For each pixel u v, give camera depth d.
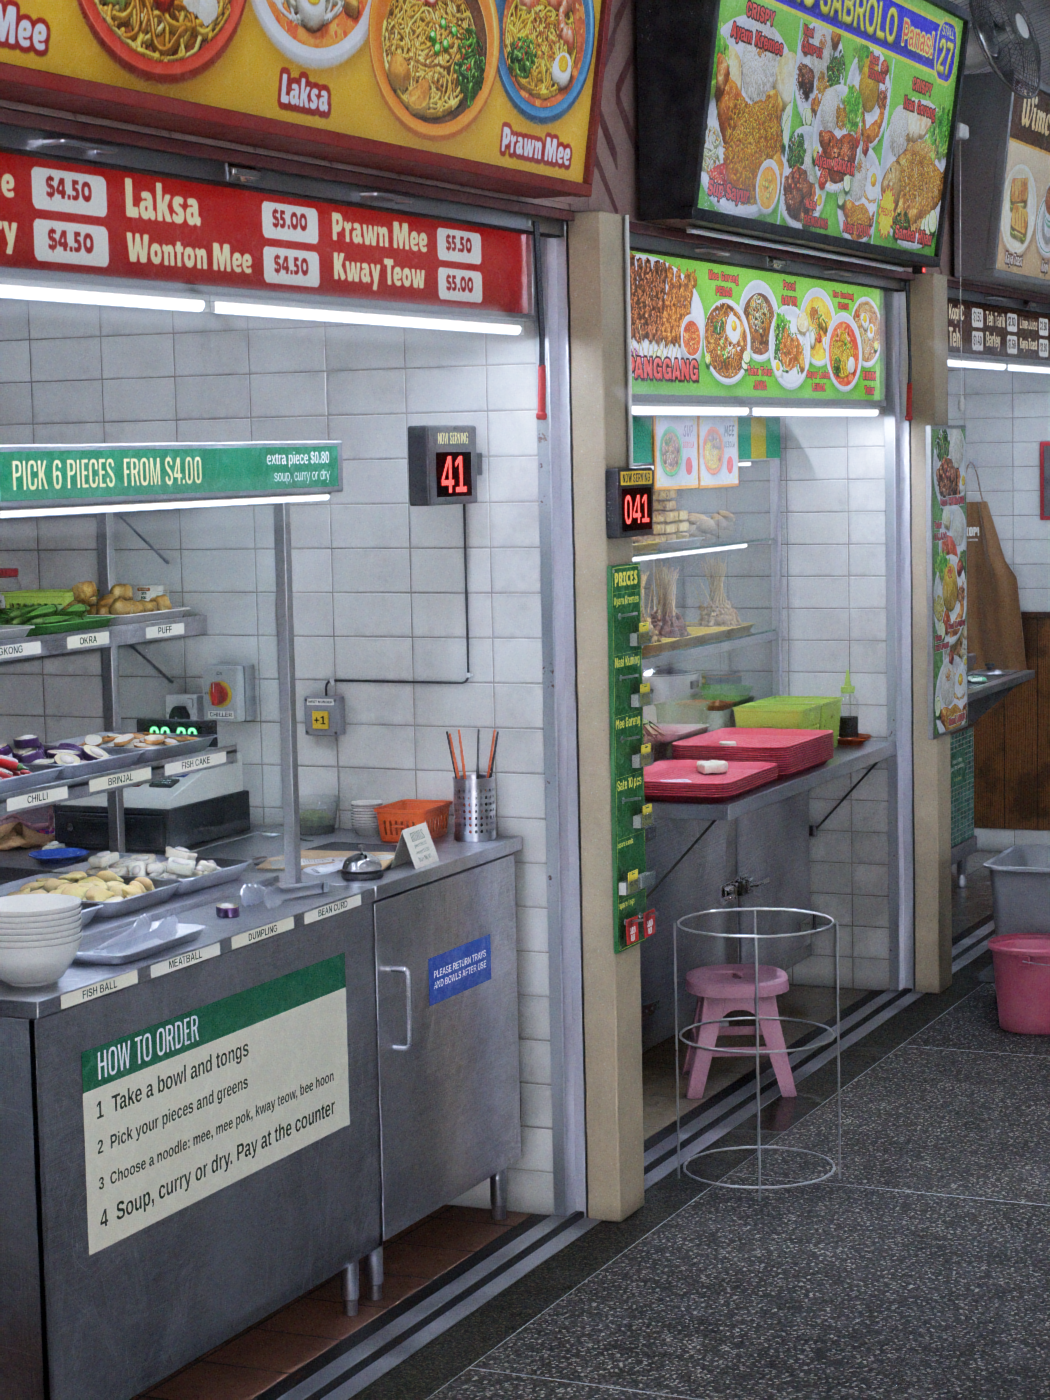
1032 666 10.865
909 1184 6.110
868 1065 7.284
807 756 7.399
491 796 5.788
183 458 4.629
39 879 5.069
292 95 4.276
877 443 8.109
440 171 4.862
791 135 6.450
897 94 7.163
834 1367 4.913
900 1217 5.852
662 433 7.274
